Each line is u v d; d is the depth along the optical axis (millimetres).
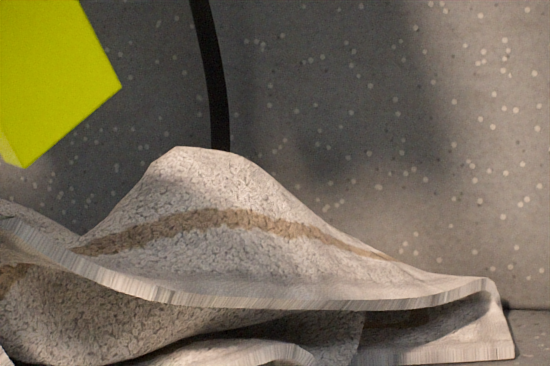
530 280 449
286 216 389
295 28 458
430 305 408
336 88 458
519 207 445
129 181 494
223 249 359
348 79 456
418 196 457
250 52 466
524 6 429
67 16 227
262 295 353
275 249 372
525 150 440
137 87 484
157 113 484
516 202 445
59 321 359
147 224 358
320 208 470
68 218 507
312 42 457
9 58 221
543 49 430
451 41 440
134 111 487
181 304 342
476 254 454
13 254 341
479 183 448
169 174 369
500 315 438
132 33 480
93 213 503
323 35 455
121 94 487
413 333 430
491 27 435
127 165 493
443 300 412
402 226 461
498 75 437
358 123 458
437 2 439
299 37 459
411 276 418
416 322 439
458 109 445
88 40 231
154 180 368
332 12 452
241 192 380
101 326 362
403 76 449
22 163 227
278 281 362
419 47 445
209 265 353
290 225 387
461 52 440
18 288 347
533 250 447
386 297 390
